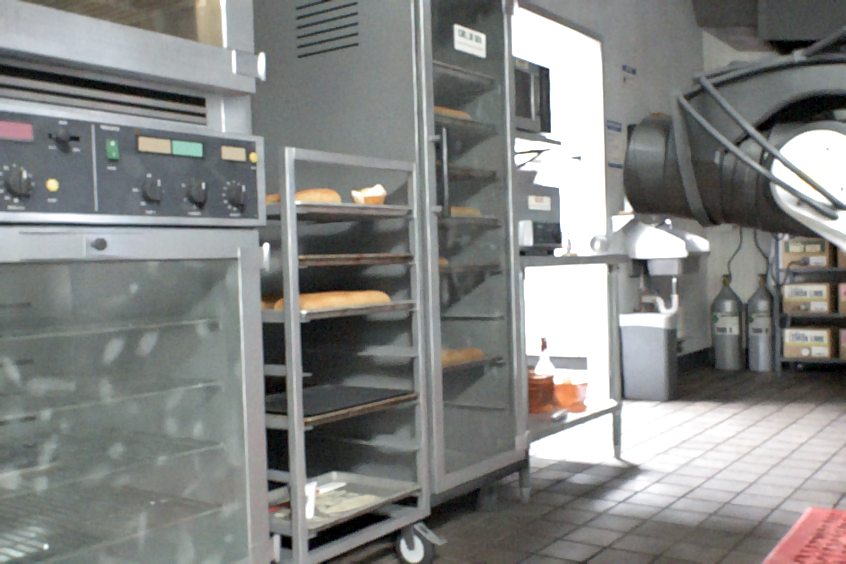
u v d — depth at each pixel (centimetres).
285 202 204.8
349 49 267.2
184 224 181.9
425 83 252.8
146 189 172.2
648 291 579.8
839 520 276.3
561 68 739.5
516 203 294.3
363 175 266.1
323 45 273.1
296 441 206.0
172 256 178.8
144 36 172.8
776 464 356.9
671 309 554.3
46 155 157.1
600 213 525.3
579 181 684.1
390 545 269.2
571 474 350.3
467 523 290.0
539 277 680.6
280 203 210.1
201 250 184.8
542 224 316.7
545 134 380.8
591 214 528.6
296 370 206.1
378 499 239.7
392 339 262.3
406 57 255.1
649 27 585.3
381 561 255.0
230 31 190.7
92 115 164.8
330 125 272.8
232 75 191.1
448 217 253.3
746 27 89.5
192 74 182.3
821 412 466.6
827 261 585.5
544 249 324.7
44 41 155.8
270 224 276.7
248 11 195.0
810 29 84.7
